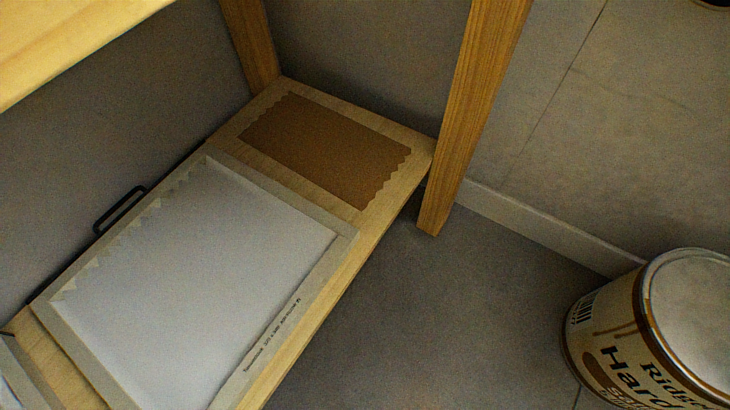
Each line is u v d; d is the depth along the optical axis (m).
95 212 0.585
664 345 0.396
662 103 0.396
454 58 0.527
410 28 0.533
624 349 0.454
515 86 0.501
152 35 0.525
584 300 0.588
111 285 0.471
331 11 0.599
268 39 0.644
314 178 0.563
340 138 0.607
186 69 0.607
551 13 0.399
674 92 0.380
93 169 0.547
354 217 0.519
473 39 0.362
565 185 0.581
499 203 0.705
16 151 0.441
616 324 0.469
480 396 0.580
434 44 0.529
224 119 0.746
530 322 0.640
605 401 0.554
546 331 0.628
